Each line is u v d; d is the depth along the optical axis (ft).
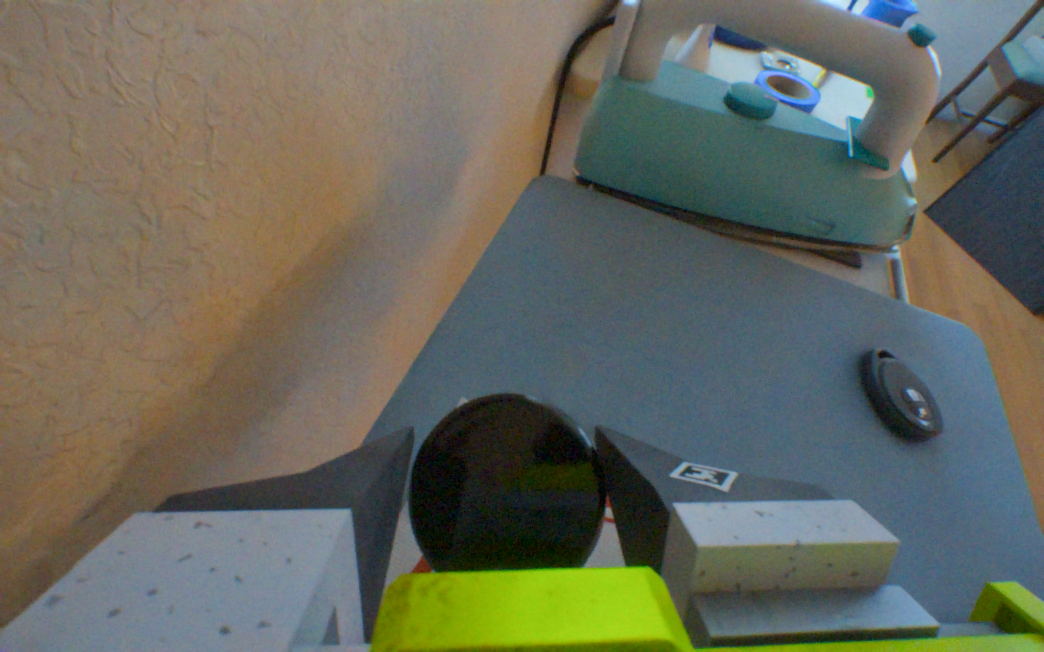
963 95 8.178
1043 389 4.906
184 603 0.199
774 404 0.848
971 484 0.810
